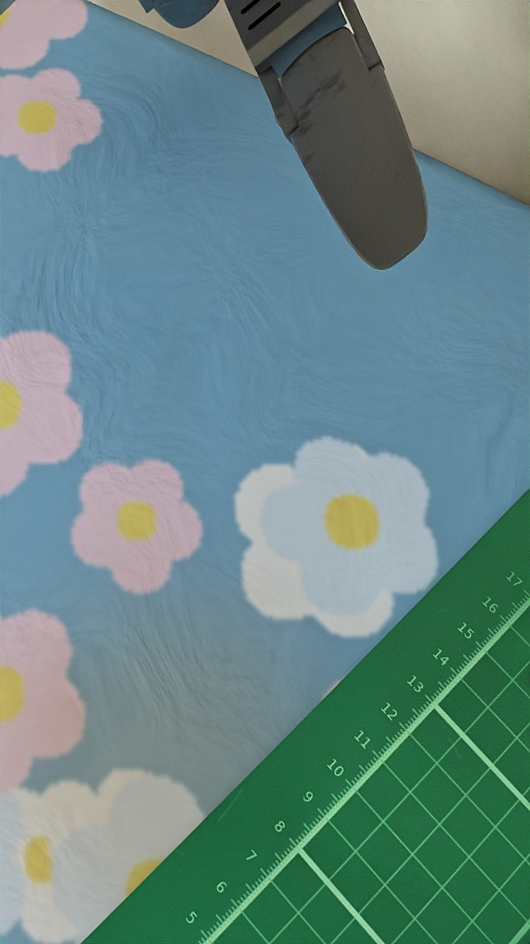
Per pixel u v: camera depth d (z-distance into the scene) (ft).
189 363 1.835
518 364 1.856
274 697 1.641
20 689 1.632
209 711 1.630
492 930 1.523
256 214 1.946
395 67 2.299
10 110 2.010
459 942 1.516
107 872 1.544
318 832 1.564
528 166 2.213
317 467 1.776
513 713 1.634
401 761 1.603
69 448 1.773
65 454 1.769
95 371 1.824
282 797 1.580
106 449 1.775
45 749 1.602
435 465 1.784
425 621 1.680
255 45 1.448
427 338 1.868
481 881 1.546
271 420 1.803
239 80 2.053
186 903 1.524
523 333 1.878
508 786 1.595
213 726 1.622
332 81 1.455
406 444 1.796
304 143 1.463
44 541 1.716
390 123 1.453
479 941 1.517
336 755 1.604
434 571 1.719
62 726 1.615
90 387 1.813
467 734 1.620
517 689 1.647
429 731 1.620
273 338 1.857
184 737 1.615
